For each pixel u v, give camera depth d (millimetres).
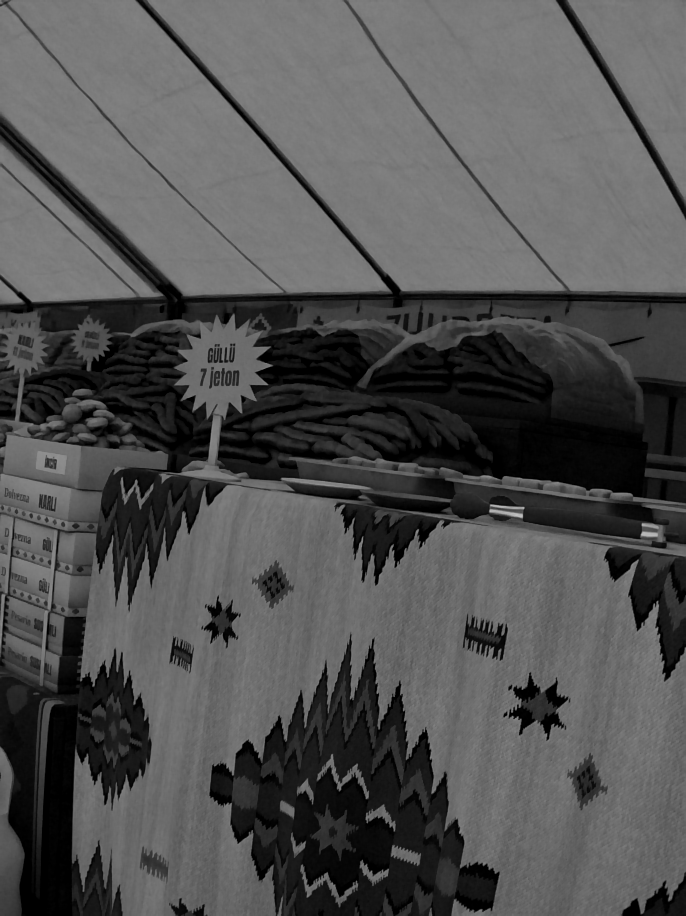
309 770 1247
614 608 1005
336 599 1250
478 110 4529
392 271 6134
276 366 3122
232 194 6090
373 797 1182
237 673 1339
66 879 1692
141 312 7992
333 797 1209
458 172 4935
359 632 1208
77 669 1755
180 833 1371
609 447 2659
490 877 1063
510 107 4446
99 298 8370
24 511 1823
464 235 5434
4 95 6219
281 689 1309
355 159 5309
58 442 1800
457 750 1110
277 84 5036
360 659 1202
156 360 3506
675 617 958
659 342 5076
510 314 5682
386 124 4886
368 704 1189
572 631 1044
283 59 4828
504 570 1085
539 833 1049
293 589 1304
